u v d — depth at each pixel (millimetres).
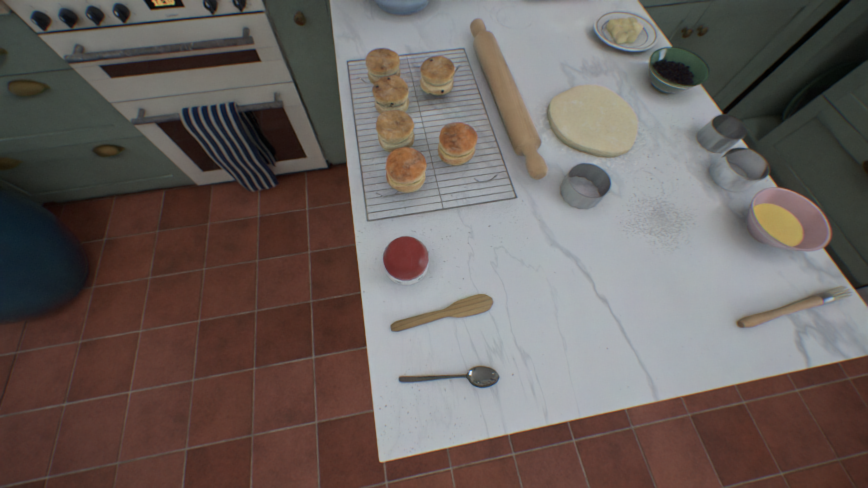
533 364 465
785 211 550
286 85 1168
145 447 1186
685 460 1188
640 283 517
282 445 1194
